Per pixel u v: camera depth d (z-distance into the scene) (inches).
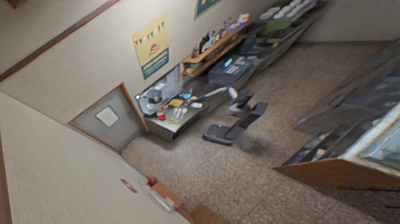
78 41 39.17
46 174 15.86
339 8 88.30
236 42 79.29
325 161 48.77
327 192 62.69
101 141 84.96
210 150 92.53
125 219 19.02
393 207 52.89
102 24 39.69
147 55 57.71
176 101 89.98
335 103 62.78
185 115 81.67
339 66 91.70
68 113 55.14
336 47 99.93
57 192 14.23
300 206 63.38
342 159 43.42
